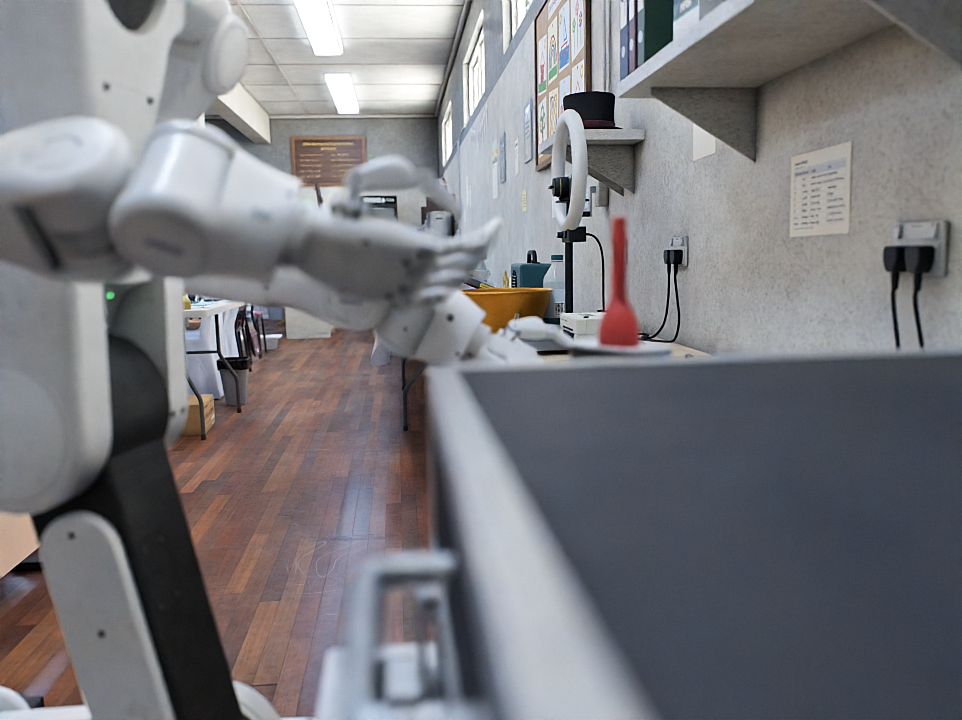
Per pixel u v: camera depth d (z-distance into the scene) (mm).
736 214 1806
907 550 202
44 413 725
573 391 445
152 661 787
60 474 731
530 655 151
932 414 365
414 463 4023
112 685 793
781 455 299
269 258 585
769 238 1649
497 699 186
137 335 868
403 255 619
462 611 298
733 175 1814
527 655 151
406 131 13573
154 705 789
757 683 142
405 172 611
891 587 181
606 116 2495
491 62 6103
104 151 556
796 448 309
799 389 437
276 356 8492
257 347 7715
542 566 194
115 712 797
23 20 702
